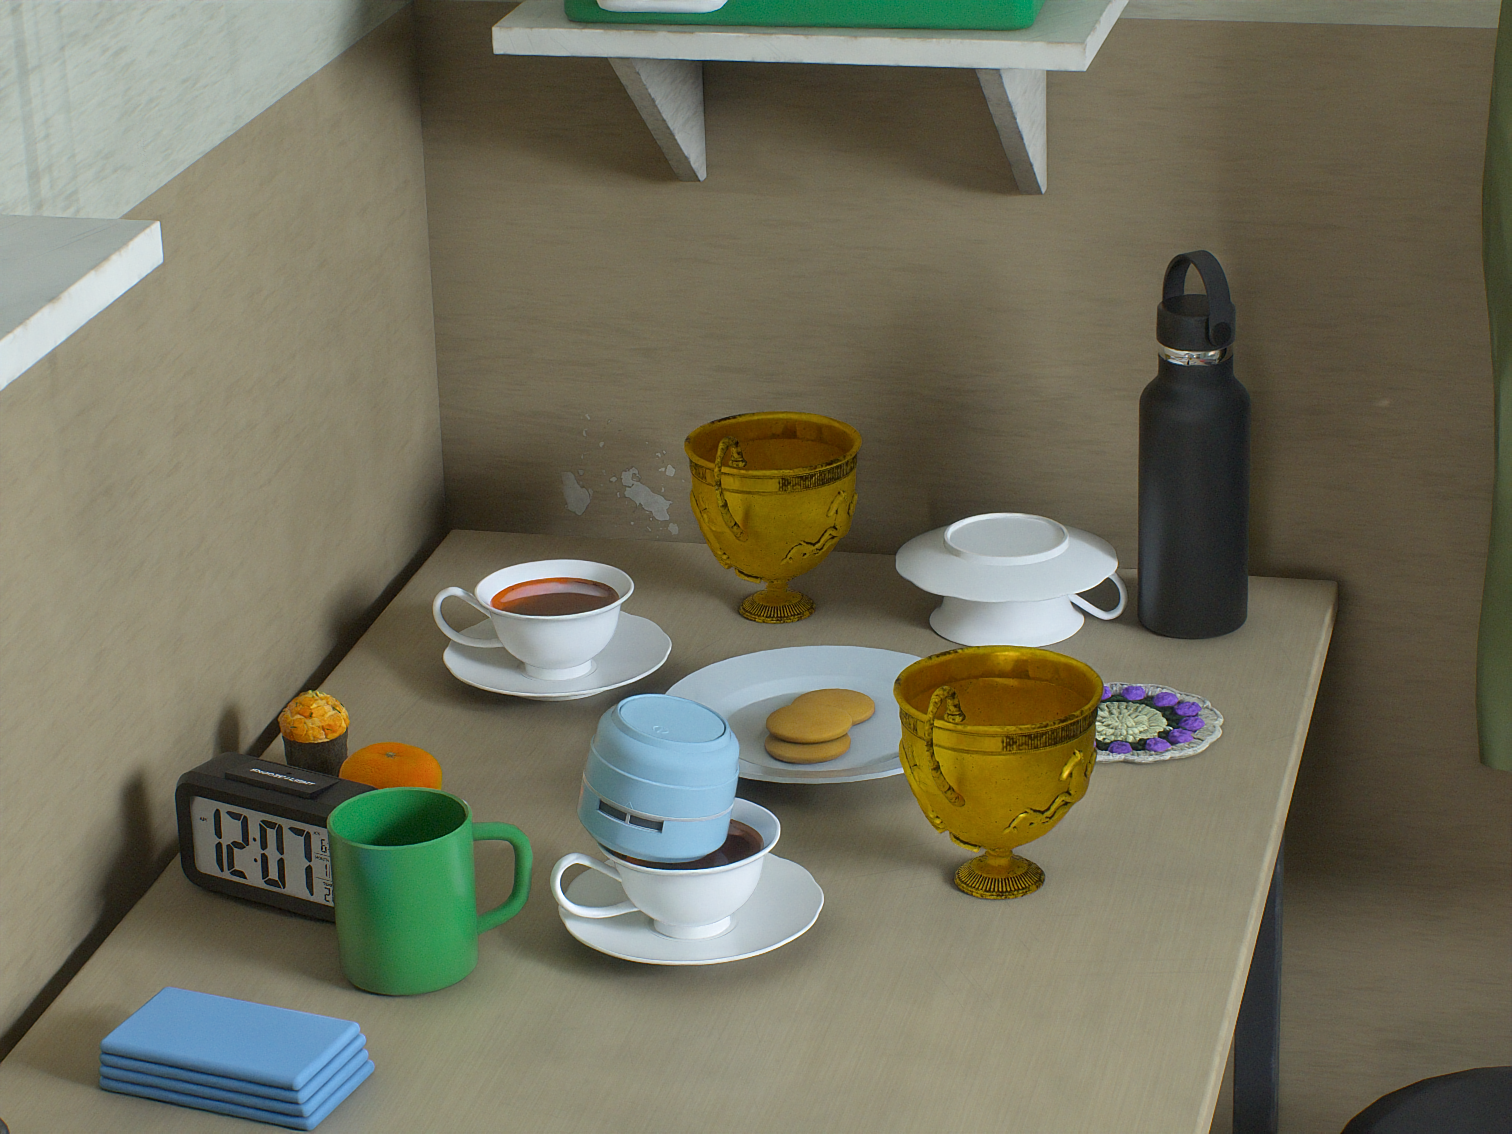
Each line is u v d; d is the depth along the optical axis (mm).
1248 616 2561
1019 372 2659
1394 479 2624
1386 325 2585
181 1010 2020
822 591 2625
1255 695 2438
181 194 2264
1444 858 2720
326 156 2507
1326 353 2602
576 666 2479
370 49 2580
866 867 2224
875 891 2194
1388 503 2632
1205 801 2293
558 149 2678
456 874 2077
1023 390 2663
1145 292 2616
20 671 2077
